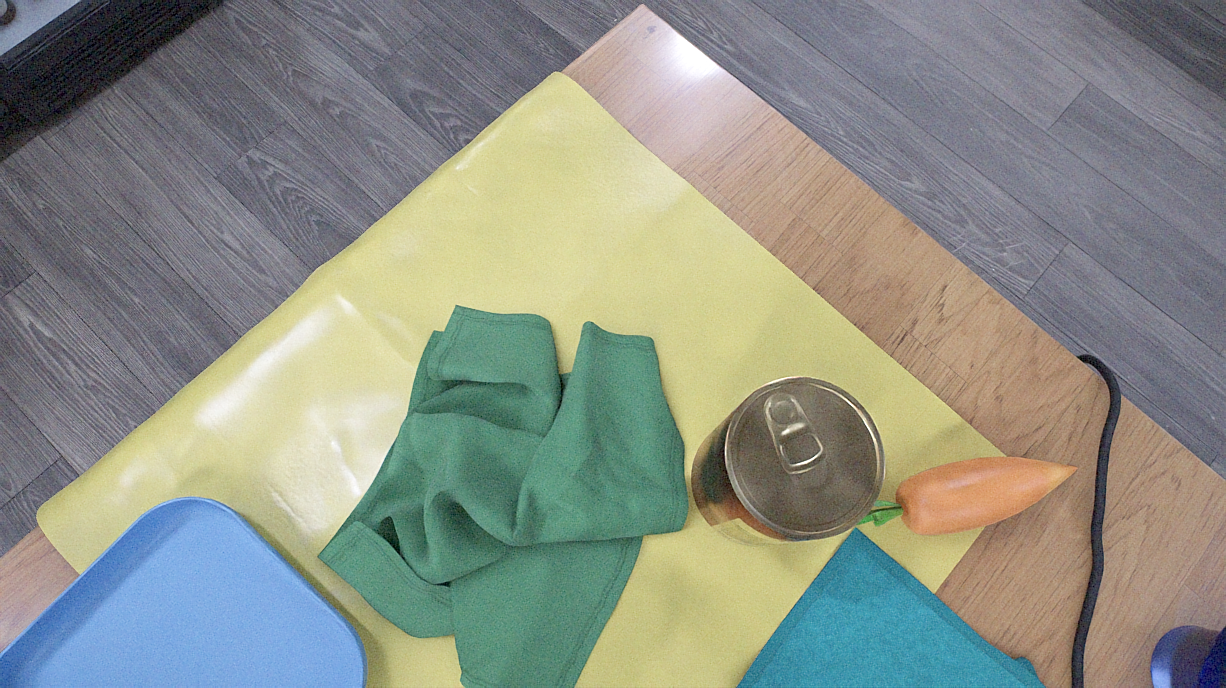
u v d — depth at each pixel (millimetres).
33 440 1399
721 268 516
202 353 1458
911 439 486
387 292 498
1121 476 485
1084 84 1709
